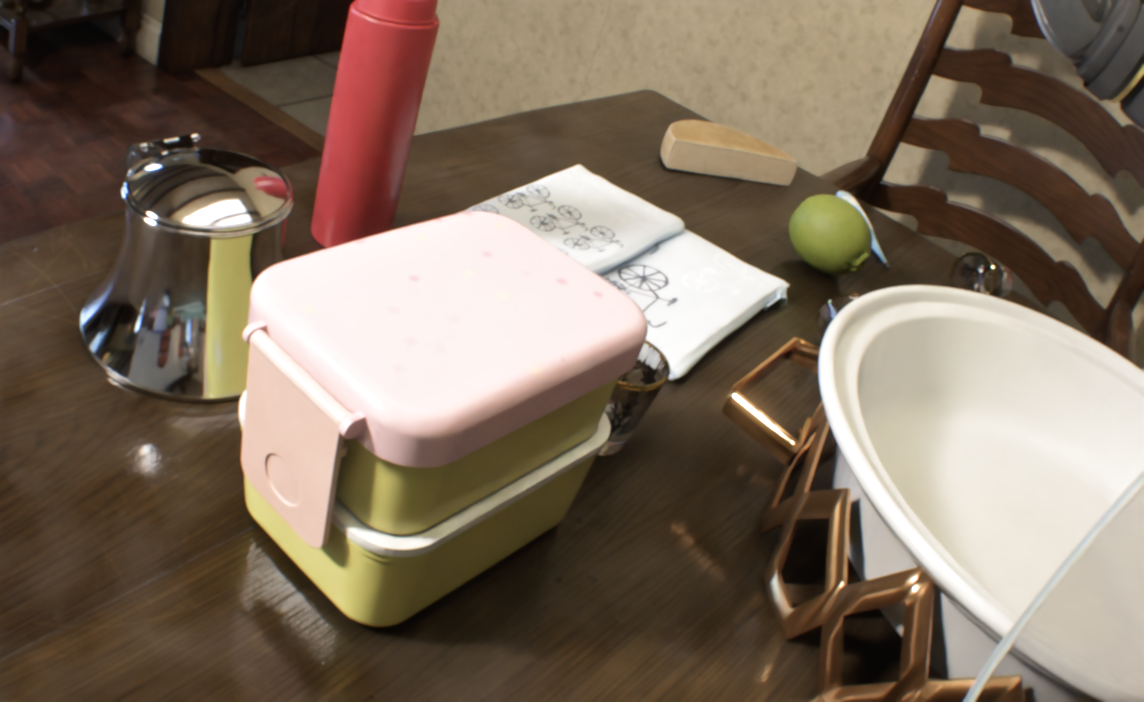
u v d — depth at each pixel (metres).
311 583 0.375
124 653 0.318
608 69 1.678
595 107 0.932
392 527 0.328
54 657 0.303
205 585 0.357
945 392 0.539
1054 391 0.541
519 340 0.343
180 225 0.408
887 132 1.212
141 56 2.610
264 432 0.333
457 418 0.302
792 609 0.418
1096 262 1.247
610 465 0.491
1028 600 0.420
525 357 0.336
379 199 0.569
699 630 0.412
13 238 1.716
